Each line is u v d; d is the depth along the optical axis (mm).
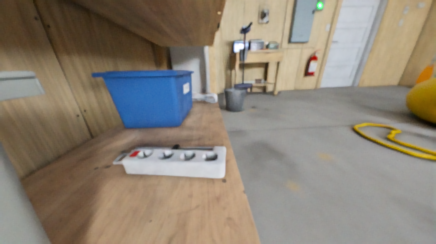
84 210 252
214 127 589
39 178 334
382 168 670
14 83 86
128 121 587
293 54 2757
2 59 341
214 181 303
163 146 451
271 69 2833
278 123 1232
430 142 877
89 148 457
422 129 1051
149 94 538
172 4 476
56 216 244
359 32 2815
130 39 908
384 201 510
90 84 587
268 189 564
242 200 258
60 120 466
